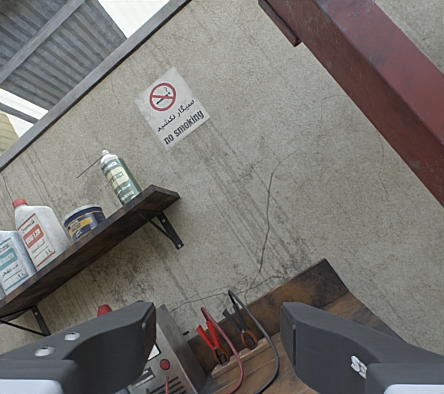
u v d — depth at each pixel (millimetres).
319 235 662
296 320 95
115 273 798
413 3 632
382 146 636
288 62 698
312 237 666
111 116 825
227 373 600
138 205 610
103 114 832
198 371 630
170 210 763
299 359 94
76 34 1993
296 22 402
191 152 755
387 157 632
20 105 2239
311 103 680
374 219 633
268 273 688
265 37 716
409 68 307
